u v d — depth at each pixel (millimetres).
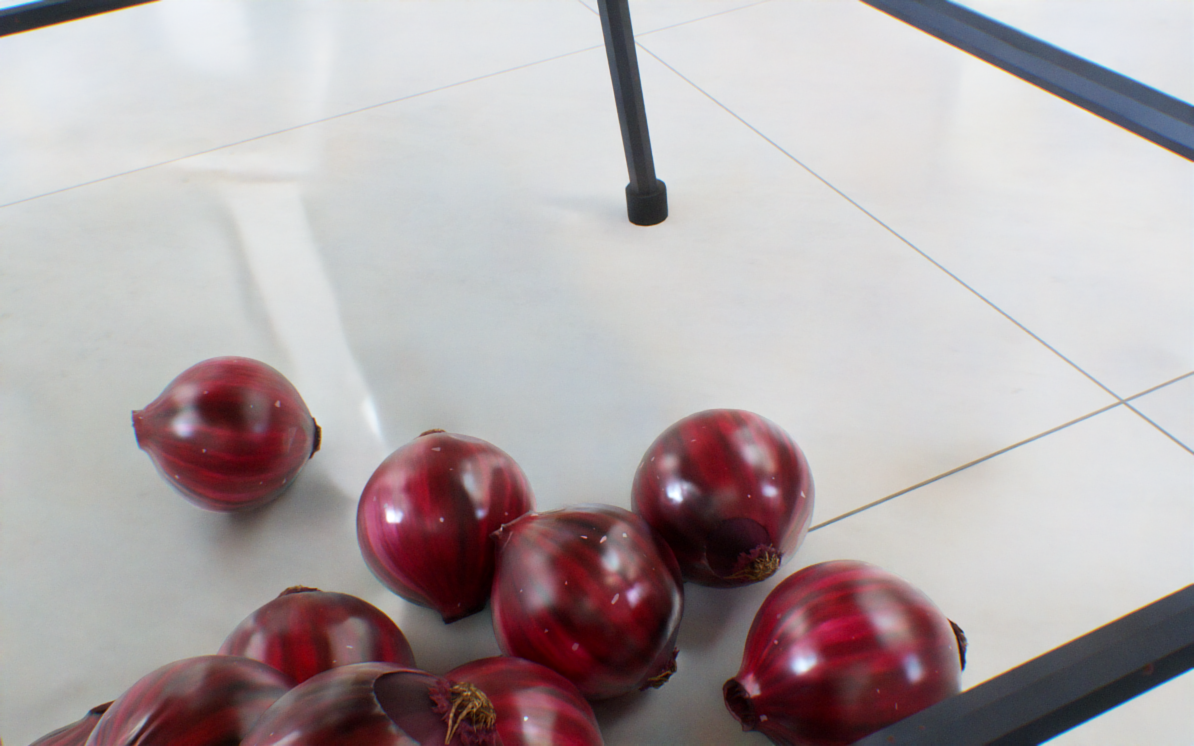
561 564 385
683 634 446
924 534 474
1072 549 459
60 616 493
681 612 405
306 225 761
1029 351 565
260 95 962
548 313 642
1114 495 480
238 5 1173
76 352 665
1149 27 867
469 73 949
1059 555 457
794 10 981
